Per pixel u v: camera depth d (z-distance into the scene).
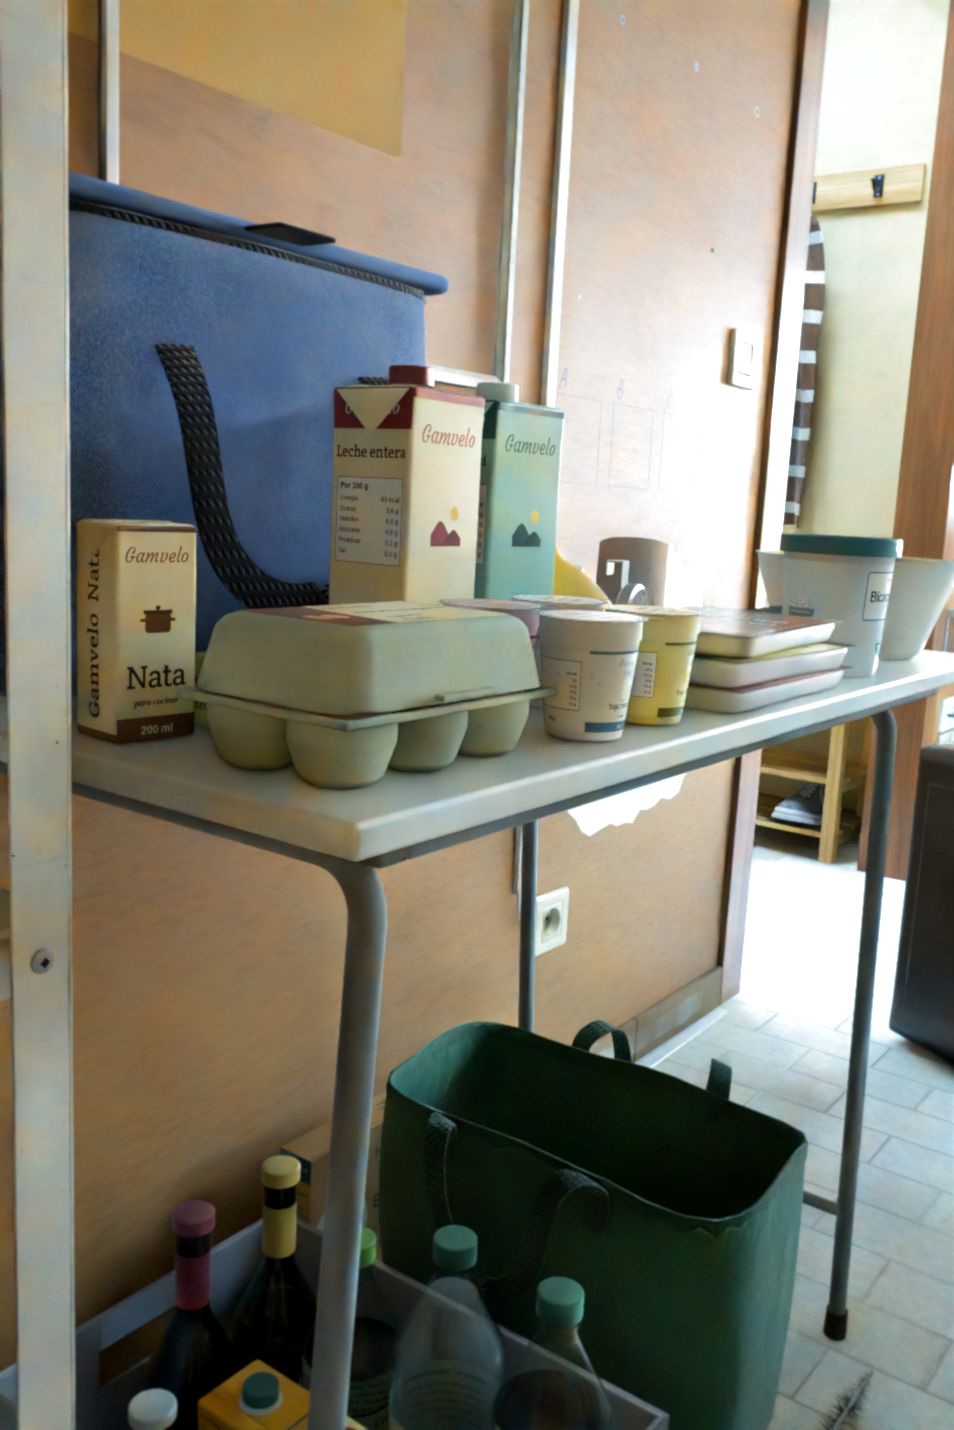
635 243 1.634
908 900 2.037
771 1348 1.115
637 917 1.916
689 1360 1.035
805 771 3.198
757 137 1.868
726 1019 2.142
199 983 1.193
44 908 0.468
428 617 0.573
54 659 0.456
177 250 0.696
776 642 0.816
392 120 1.237
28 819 0.457
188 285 0.704
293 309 0.766
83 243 0.652
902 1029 2.058
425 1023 1.503
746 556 2.047
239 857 1.212
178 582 0.605
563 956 1.749
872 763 3.032
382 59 1.214
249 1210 1.297
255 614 0.550
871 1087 1.914
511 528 0.789
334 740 0.515
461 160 1.330
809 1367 1.278
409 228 1.280
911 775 2.978
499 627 0.589
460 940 1.538
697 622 0.718
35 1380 0.496
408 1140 1.199
